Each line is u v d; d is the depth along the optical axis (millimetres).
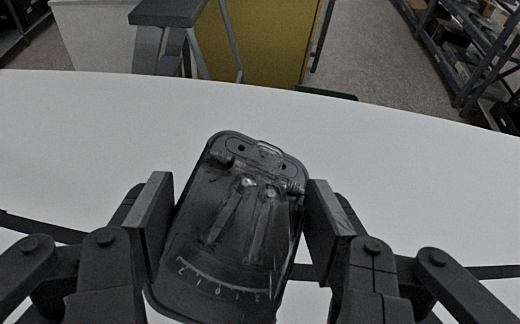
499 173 528
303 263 374
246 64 1254
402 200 455
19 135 437
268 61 1233
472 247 412
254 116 529
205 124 503
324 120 546
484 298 52
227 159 110
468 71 2056
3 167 393
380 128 554
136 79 559
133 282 51
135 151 450
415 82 2251
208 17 1070
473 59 2241
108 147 448
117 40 1142
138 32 562
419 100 2096
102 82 544
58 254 57
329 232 80
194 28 1127
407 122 579
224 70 1289
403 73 2307
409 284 63
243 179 94
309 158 485
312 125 533
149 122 492
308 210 104
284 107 554
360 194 453
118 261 55
